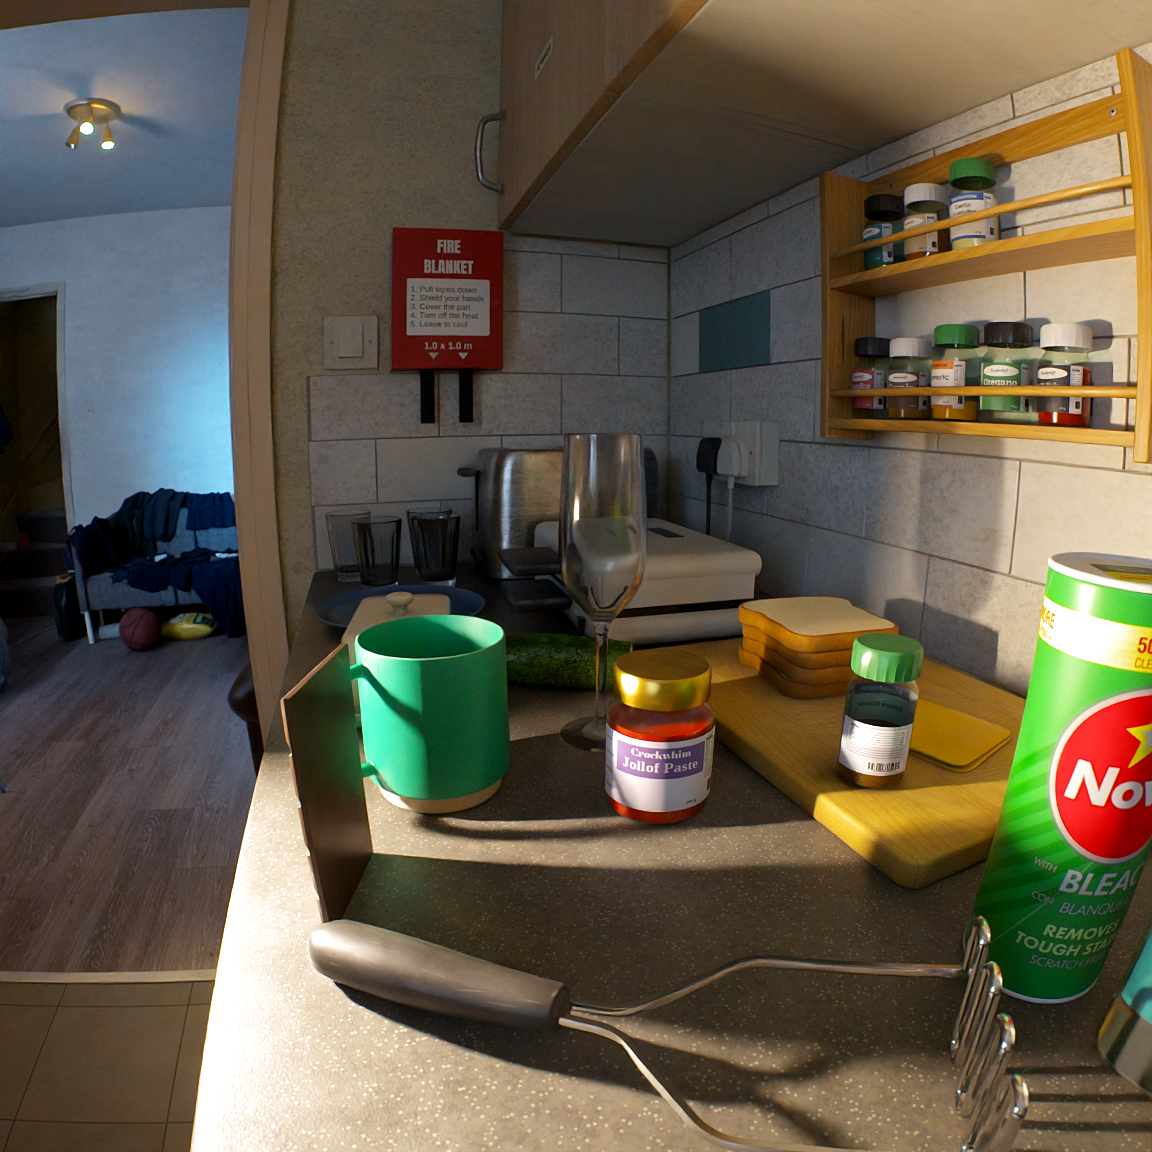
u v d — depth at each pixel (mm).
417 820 372
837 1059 203
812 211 734
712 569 650
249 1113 174
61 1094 826
